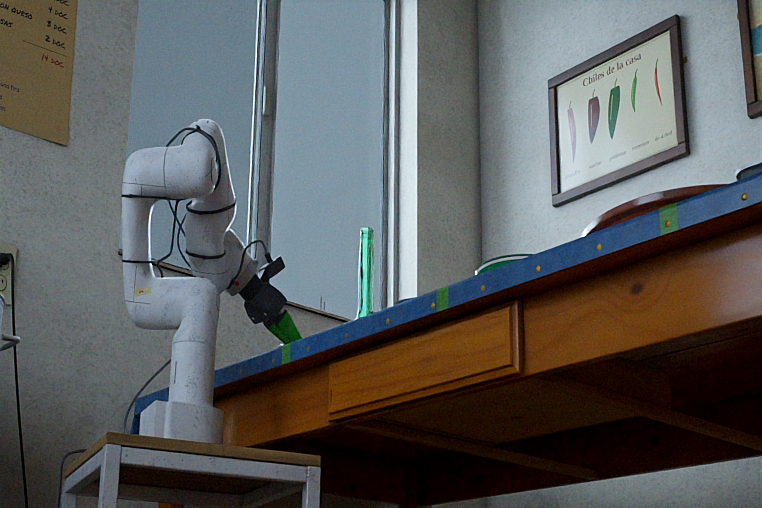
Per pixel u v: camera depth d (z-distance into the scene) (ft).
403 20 11.216
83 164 7.973
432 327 5.549
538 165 10.640
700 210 4.270
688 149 9.237
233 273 6.790
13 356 7.302
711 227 4.295
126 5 8.527
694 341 5.762
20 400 7.276
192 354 6.002
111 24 8.391
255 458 5.536
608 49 10.121
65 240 7.747
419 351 5.554
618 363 5.686
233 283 6.811
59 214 7.754
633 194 9.647
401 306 5.596
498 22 11.506
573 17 10.648
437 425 6.450
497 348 5.123
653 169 9.525
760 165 4.196
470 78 11.473
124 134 8.276
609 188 9.877
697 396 6.907
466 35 11.573
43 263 7.591
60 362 7.534
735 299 4.250
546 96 10.734
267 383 6.713
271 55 9.924
